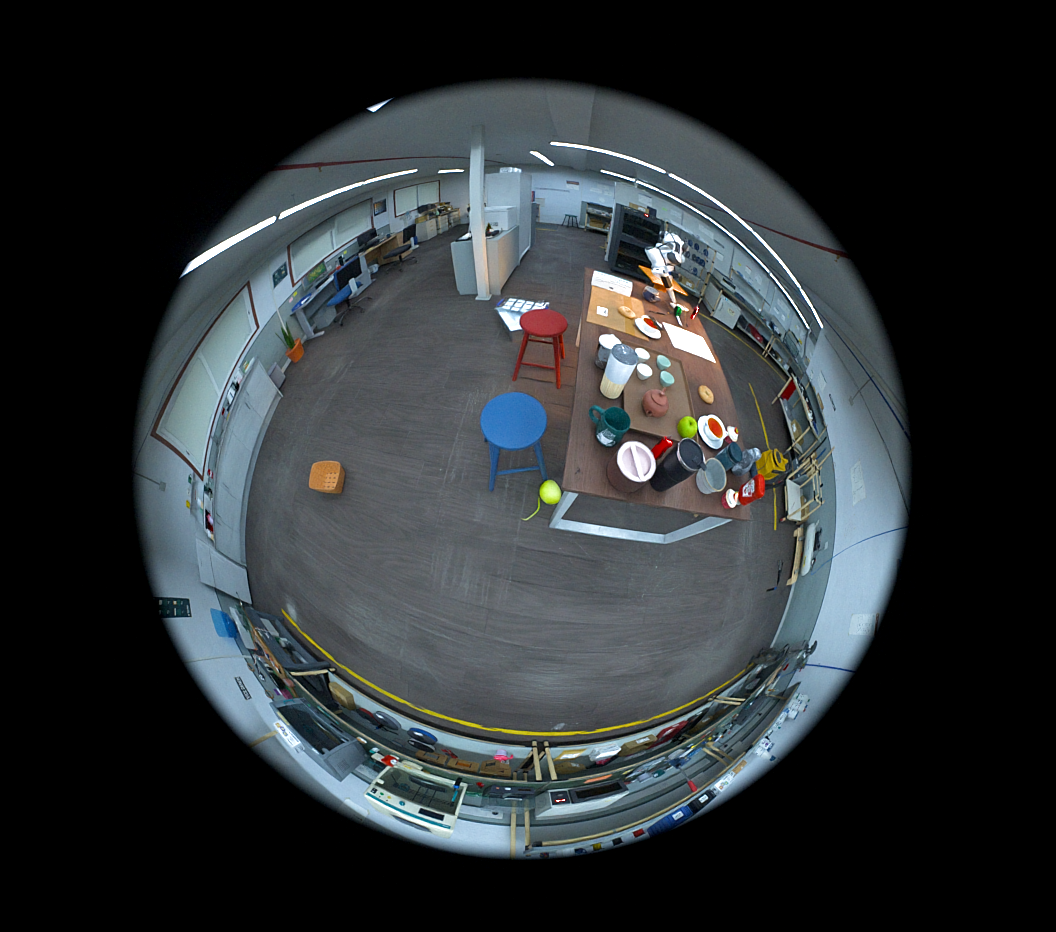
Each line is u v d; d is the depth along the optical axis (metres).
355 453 1.592
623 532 1.391
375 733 0.514
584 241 3.285
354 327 2.196
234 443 1.005
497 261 1.844
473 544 1.395
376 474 1.537
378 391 1.790
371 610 1.209
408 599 1.260
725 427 0.838
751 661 0.730
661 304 1.165
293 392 1.879
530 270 2.525
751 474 1.512
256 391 1.293
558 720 0.935
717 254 1.468
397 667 1.066
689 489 0.739
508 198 1.470
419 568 1.334
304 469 1.542
